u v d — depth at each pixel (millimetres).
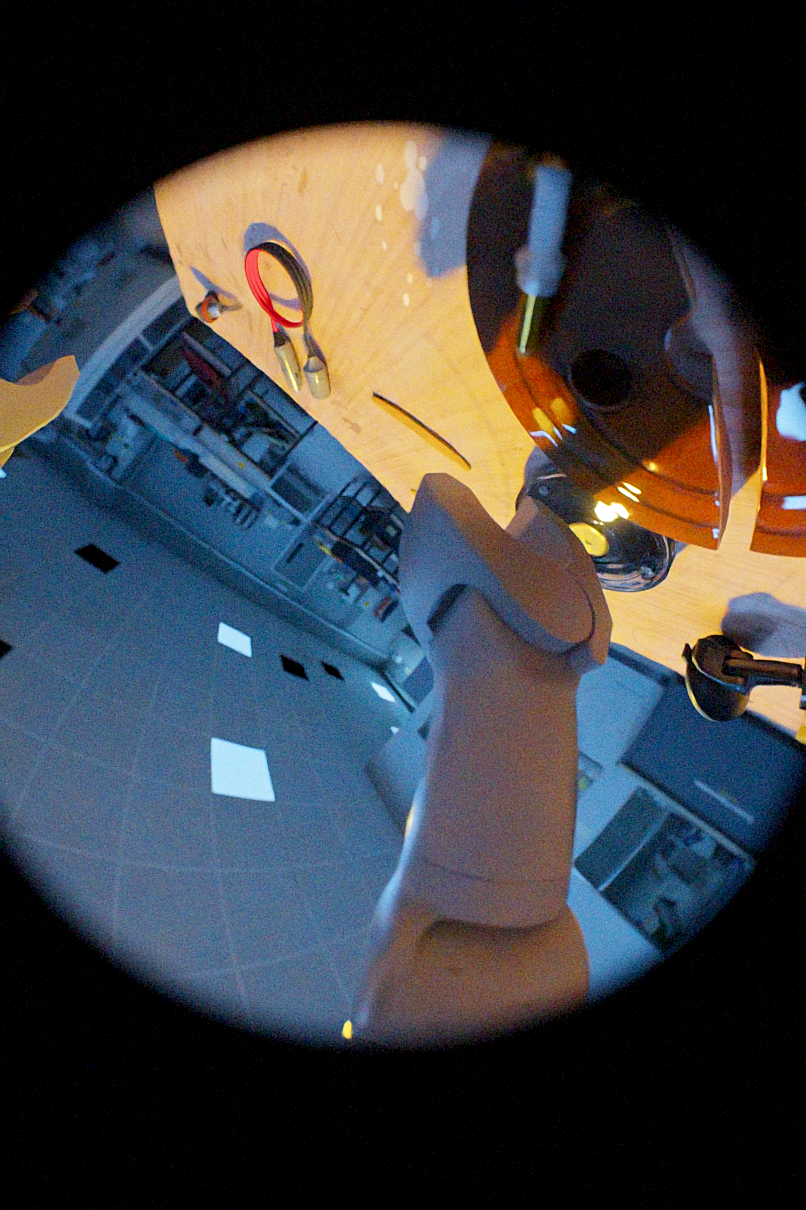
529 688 81
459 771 74
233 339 258
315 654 5902
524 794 61
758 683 82
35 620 1168
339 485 4044
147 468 3805
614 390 76
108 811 790
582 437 97
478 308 75
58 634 1316
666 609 177
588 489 120
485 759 71
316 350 210
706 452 53
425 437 243
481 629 97
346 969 712
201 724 1988
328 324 167
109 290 638
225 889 882
